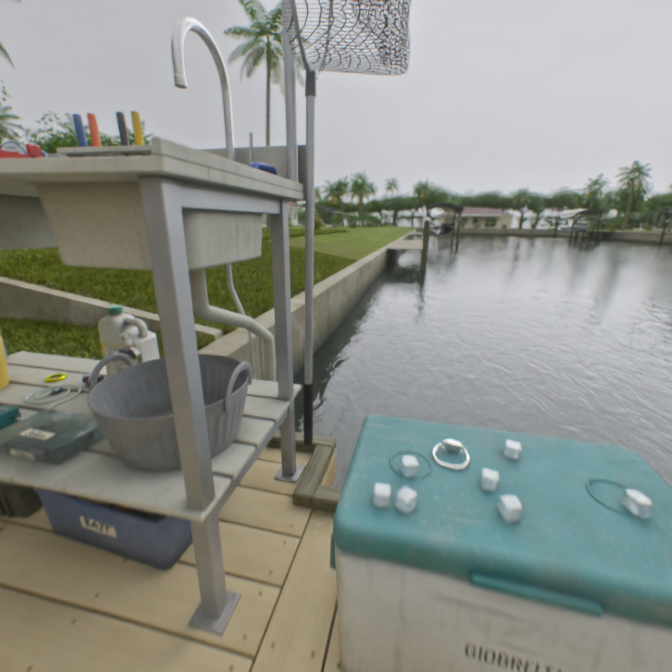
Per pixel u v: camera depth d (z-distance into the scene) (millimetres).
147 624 721
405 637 557
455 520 527
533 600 457
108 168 450
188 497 637
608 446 710
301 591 782
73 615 737
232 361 963
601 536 504
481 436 740
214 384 993
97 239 612
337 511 546
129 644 686
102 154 1024
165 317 534
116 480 712
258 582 809
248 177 643
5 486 935
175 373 561
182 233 522
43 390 1085
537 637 493
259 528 947
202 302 851
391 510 545
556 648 491
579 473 631
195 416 589
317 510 1005
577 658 488
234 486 758
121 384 872
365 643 585
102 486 696
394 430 760
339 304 6163
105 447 816
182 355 547
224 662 658
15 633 706
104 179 528
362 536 509
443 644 542
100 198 582
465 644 530
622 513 544
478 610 502
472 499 568
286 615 734
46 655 671
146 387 933
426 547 490
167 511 644
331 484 1261
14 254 4094
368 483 602
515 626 496
